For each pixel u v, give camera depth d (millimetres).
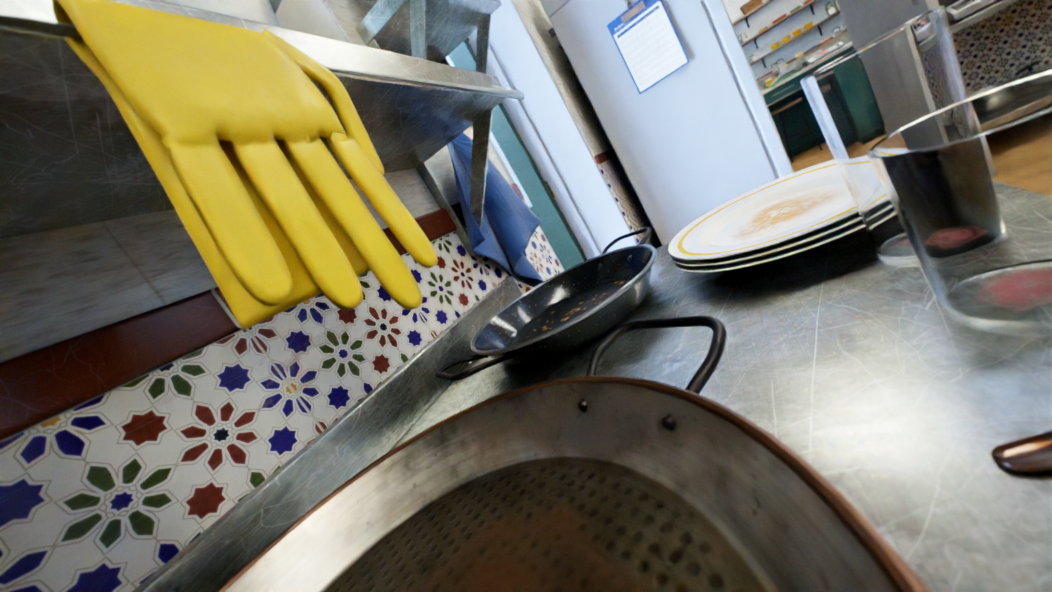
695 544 149
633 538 164
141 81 146
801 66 4417
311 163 195
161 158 161
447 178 739
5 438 240
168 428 301
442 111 487
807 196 396
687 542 151
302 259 175
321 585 242
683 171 1772
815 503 106
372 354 468
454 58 1757
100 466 267
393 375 438
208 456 314
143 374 300
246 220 158
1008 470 121
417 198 646
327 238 186
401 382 440
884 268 250
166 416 303
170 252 345
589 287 578
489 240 720
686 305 352
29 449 246
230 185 158
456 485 270
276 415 363
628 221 1816
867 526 91
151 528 275
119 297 307
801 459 115
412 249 227
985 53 2387
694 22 1548
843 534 96
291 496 316
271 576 238
